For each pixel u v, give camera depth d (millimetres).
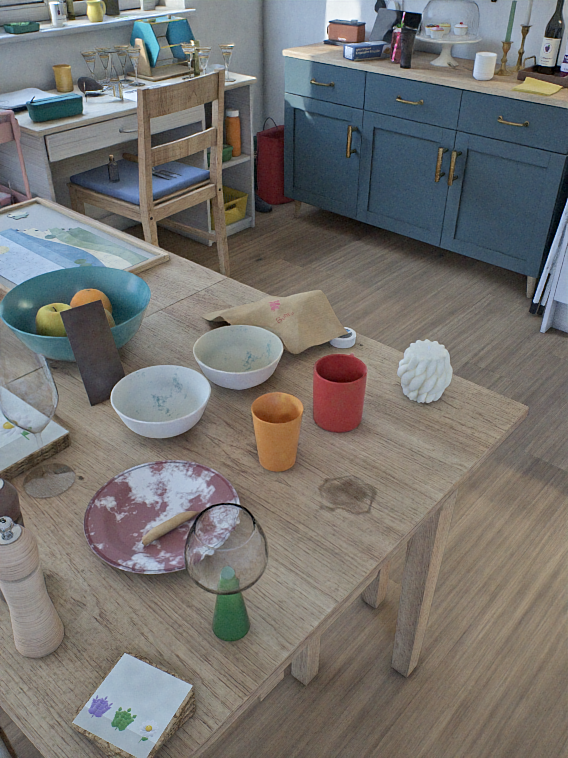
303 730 1480
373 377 1228
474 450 1072
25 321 1280
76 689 750
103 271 1347
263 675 765
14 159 2724
